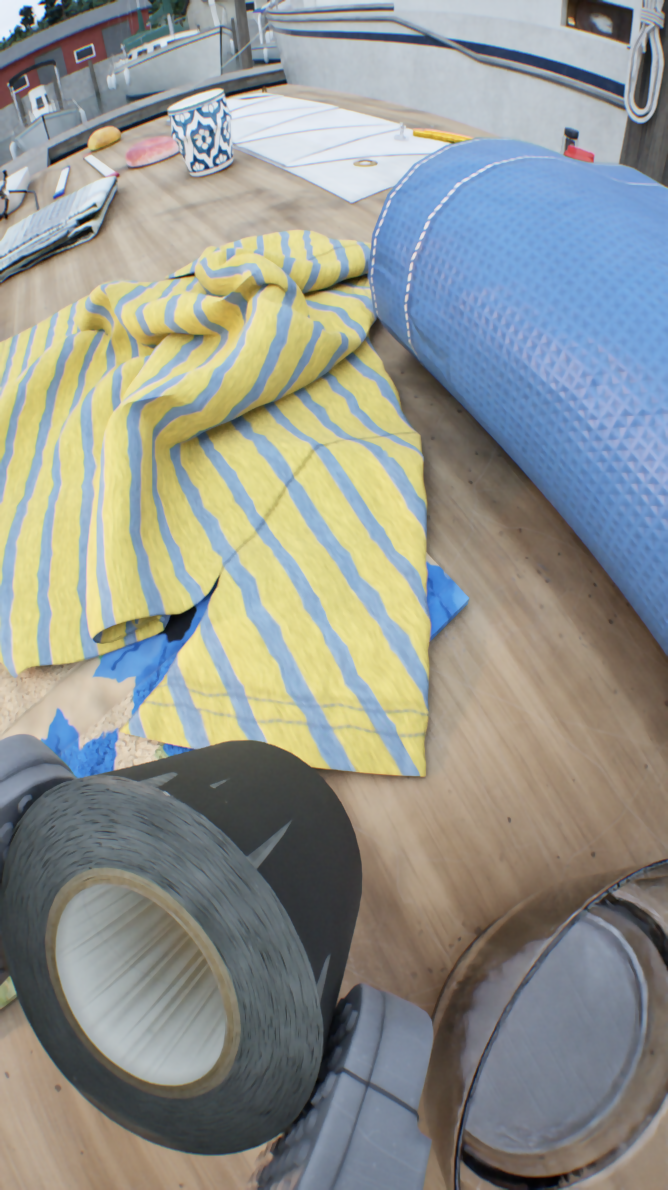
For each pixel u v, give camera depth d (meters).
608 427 0.116
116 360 0.251
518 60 1.733
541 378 0.132
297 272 0.250
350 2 3.133
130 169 0.546
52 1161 0.081
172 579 0.169
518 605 0.166
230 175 0.442
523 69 1.734
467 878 0.125
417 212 0.158
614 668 0.150
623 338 0.108
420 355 0.195
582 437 0.126
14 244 0.410
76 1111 0.092
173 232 0.364
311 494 0.183
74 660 0.161
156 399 0.170
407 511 0.177
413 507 0.177
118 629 0.164
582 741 0.140
